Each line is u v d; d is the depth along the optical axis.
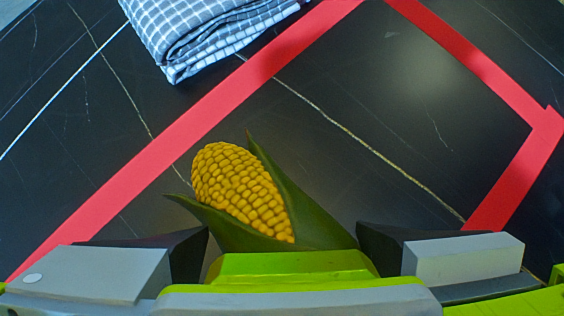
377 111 0.306
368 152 0.294
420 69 0.320
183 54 0.290
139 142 0.304
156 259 0.091
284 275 0.061
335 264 0.064
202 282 0.262
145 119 0.311
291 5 0.320
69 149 0.304
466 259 0.089
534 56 0.324
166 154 0.299
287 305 0.055
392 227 0.133
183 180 0.290
